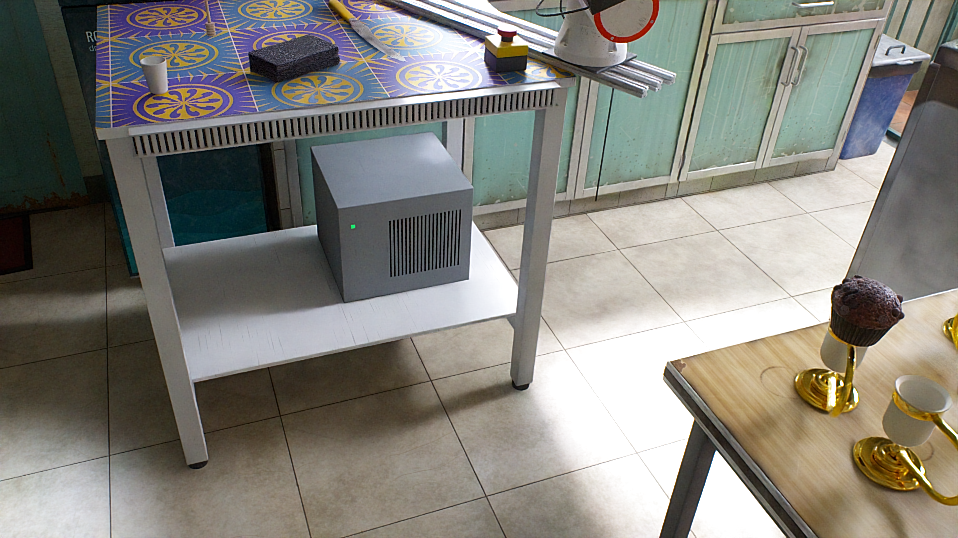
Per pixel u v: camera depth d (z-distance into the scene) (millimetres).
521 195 2677
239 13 1817
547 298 2438
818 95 2918
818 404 1044
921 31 3259
